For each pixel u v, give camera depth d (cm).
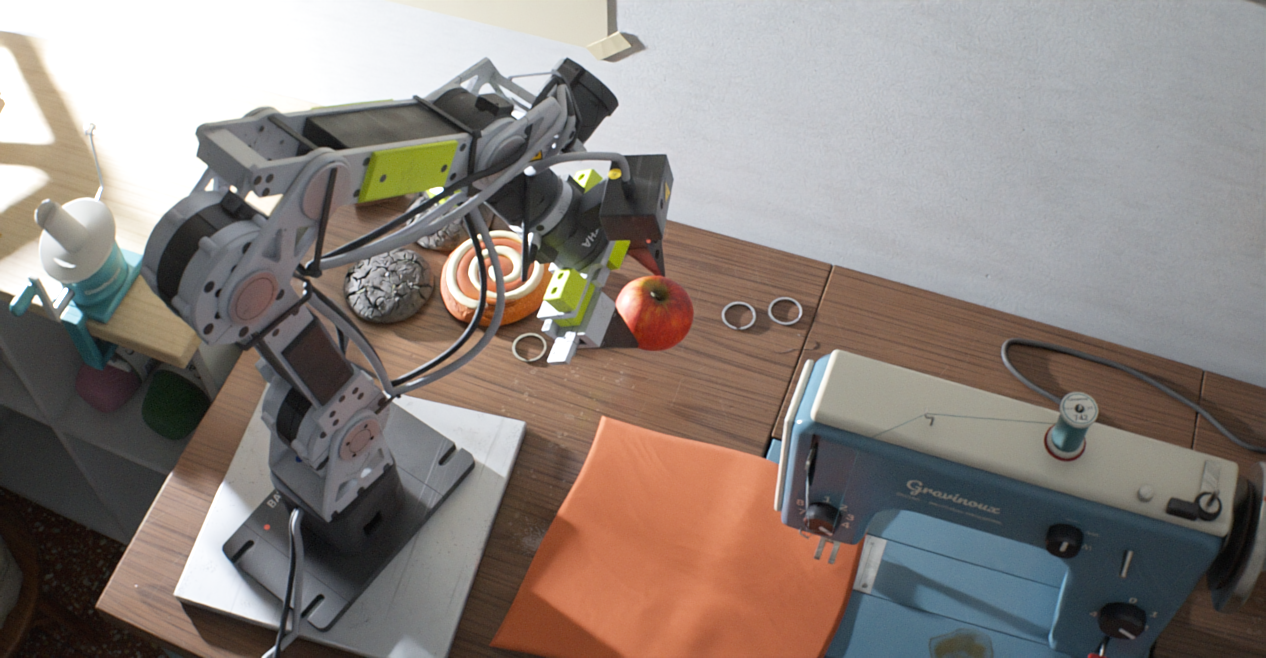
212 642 114.6
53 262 126.3
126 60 152.8
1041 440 94.7
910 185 126.9
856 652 112.7
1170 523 91.7
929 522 119.6
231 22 143.9
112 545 204.4
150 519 121.9
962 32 110.6
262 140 91.0
